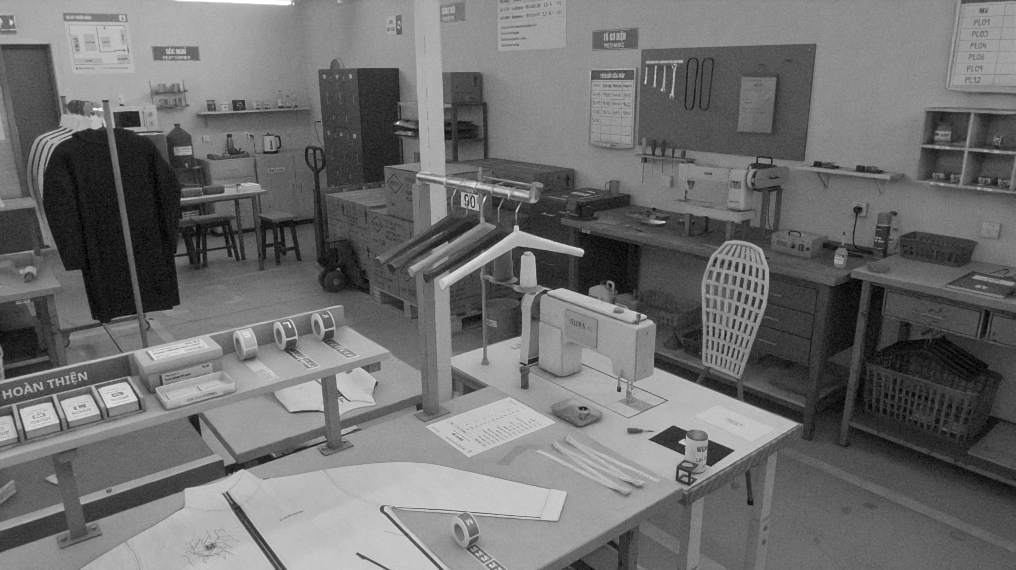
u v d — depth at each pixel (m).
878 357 3.415
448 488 1.642
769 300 3.456
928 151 3.245
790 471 3.162
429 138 1.988
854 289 3.469
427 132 1.985
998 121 3.097
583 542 1.455
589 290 4.583
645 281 4.945
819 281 3.177
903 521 2.791
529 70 5.464
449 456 1.790
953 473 3.119
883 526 2.763
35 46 6.950
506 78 5.696
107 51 7.235
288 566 1.381
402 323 5.104
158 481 1.853
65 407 1.247
